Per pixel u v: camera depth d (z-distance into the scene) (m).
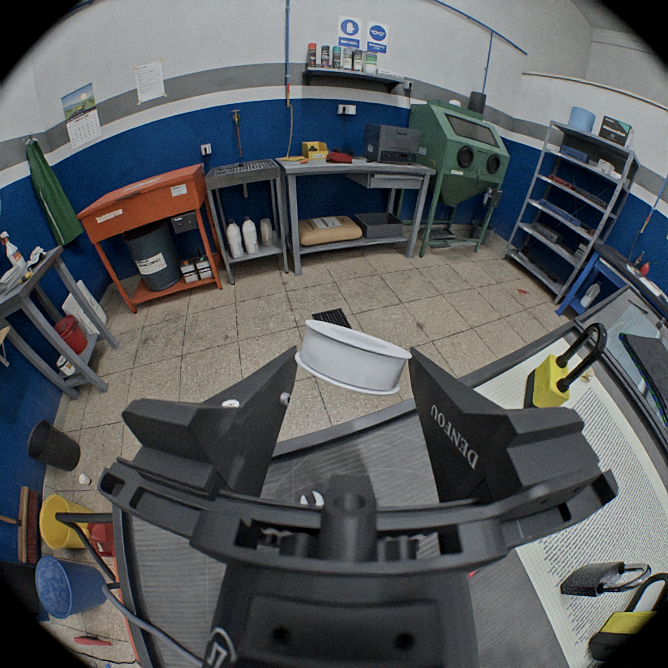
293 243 1.766
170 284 1.679
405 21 0.967
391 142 1.452
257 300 1.754
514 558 0.124
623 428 0.190
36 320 0.630
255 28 0.832
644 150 0.706
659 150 0.568
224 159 1.547
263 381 0.090
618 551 0.089
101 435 0.935
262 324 1.589
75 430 0.906
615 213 1.260
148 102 0.950
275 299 1.766
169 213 1.239
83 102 0.653
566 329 0.305
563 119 1.306
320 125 1.601
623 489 0.136
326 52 1.036
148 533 0.128
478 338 1.580
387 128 1.362
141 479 0.055
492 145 1.582
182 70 0.889
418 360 0.107
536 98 1.432
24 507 0.352
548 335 0.293
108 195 1.140
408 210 2.521
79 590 0.266
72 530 0.437
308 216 2.212
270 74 1.160
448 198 2.046
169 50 0.725
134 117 0.976
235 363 1.365
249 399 0.078
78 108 0.660
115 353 1.336
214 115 1.256
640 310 0.415
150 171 1.339
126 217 1.109
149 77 0.811
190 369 1.311
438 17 0.926
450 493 0.073
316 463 0.193
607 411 0.212
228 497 0.056
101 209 0.982
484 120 1.840
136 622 0.061
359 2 0.801
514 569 0.117
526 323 1.721
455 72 1.390
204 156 1.461
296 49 1.053
